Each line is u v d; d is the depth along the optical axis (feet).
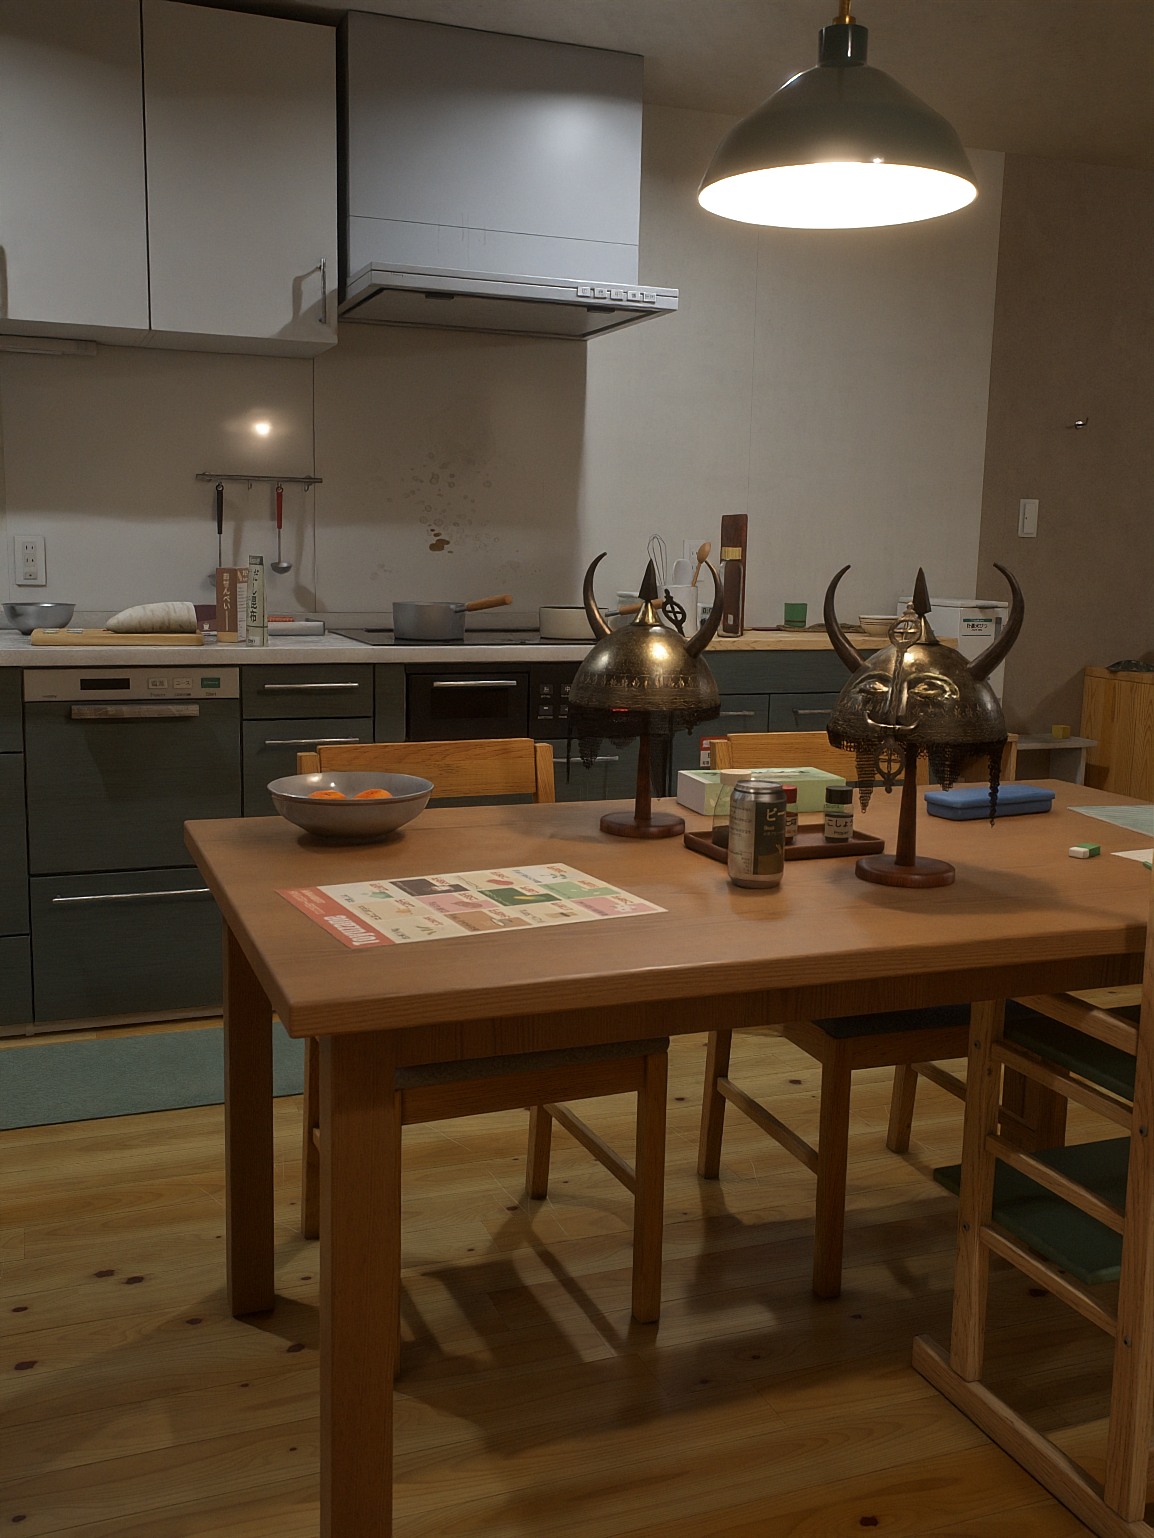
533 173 11.621
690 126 13.273
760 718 12.782
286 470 12.406
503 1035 4.564
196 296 10.873
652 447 13.600
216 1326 6.663
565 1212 7.847
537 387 13.100
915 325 14.420
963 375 14.705
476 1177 8.252
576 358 13.192
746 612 14.213
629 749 11.721
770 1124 7.524
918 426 14.604
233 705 10.524
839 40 5.670
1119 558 15.748
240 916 5.008
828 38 5.691
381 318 12.237
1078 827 6.939
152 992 10.620
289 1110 9.155
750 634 13.290
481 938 4.782
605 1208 7.904
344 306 11.568
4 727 9.986
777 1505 5.515
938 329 14.521
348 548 12.696
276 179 10.957
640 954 4.637
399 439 12.717
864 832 6.700
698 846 6.169
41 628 10.818
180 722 10.406
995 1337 6.717
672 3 10.682
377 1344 4.496
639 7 10.774
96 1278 7.070
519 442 13.114
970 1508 5.530
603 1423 5.994
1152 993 5.016
